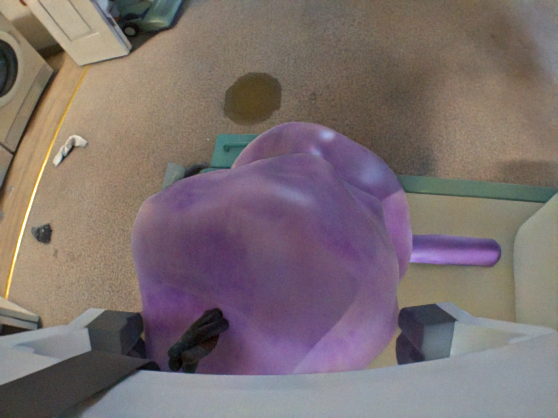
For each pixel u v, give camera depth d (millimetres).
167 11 1749
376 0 1577
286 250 69
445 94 1300
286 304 71
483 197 323
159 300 86
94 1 1407
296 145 145
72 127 1658
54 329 70
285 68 1496
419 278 306
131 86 1664
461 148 1204
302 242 70
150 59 1715
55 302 1298
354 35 1502
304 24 1587
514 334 62
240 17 1699
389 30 1480
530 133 1164
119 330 75
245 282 73
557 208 208
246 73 1528
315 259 71
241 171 83
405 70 1378
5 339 58
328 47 1499
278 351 73
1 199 1608
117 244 1336
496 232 305
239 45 1611
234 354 76
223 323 77
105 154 1526
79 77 1818
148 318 88
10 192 1606
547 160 1110
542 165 1108
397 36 1458
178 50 1692
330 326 72
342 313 71
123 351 76
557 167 1090
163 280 81
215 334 73
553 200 221
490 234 305
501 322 70
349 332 73
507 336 63
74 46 1678
